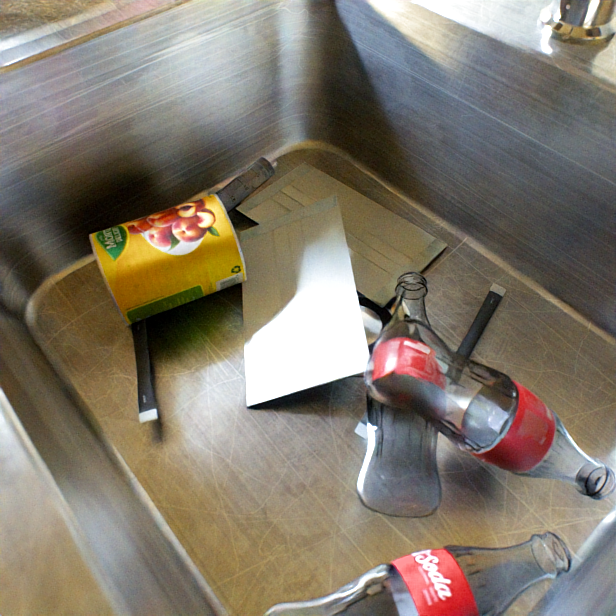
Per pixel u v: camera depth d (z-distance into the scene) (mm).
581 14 362
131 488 364
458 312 451
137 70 432
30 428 225
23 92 386
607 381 410
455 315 450
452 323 445
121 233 410
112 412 403
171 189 517
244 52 488
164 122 473
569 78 359
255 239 492
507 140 418
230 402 406
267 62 510
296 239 472
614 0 356
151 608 203
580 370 416
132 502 333
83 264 491
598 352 425
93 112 427
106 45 406
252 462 378
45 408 286
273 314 437
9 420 214
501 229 466
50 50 385
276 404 404
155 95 454
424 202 523
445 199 499
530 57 372
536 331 438
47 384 349
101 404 407
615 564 282
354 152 566
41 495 195
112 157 459
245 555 342
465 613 280
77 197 458
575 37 368
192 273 416
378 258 481
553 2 376
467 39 402
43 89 394
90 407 406
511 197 442
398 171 529
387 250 488
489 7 406
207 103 491
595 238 402
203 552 344
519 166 421
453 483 366
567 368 417
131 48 420
